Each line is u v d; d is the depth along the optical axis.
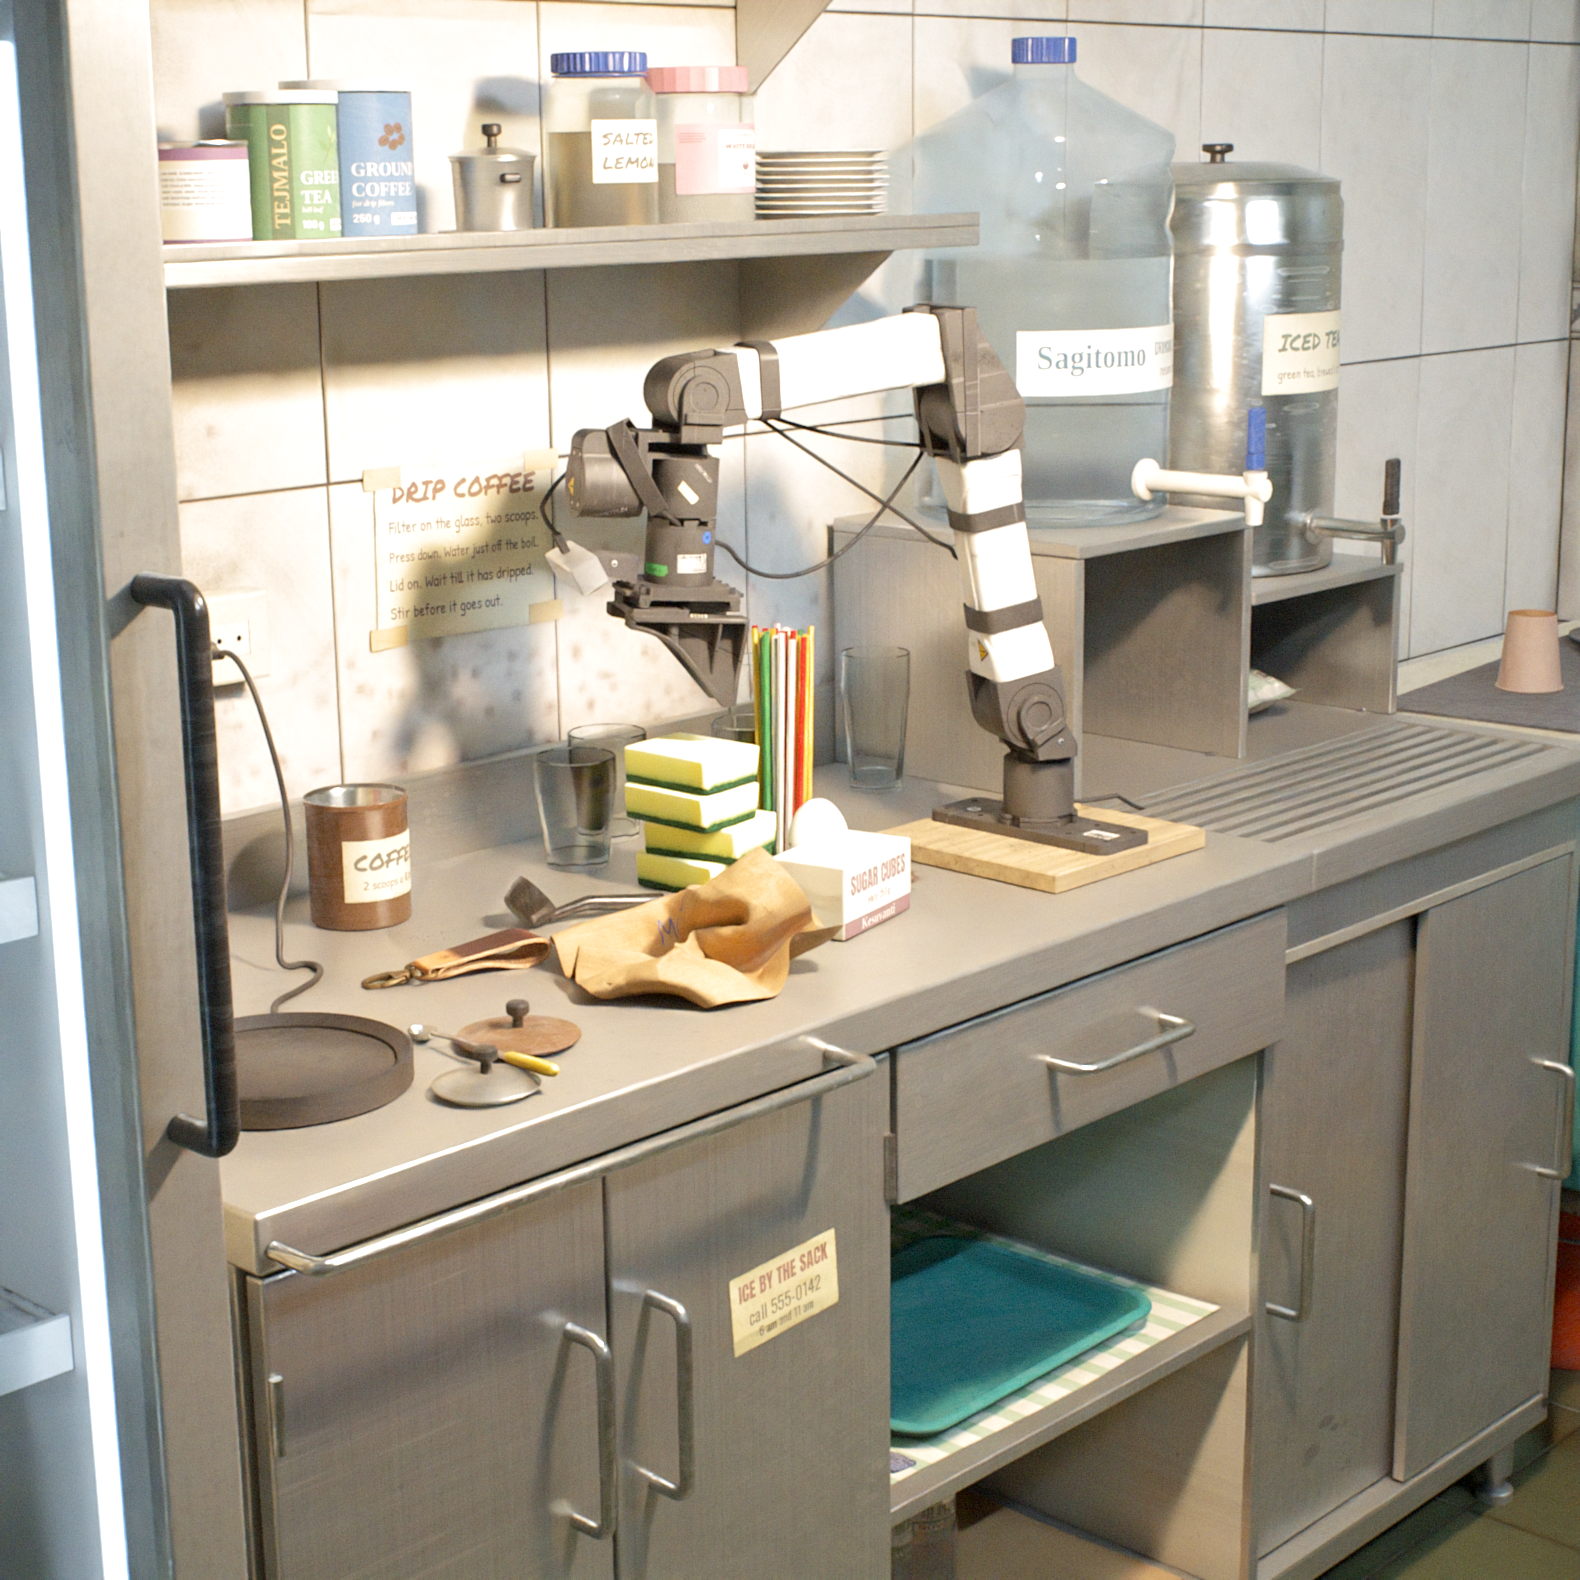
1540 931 2.803
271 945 2.147
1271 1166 2.526
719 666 2.237
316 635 2.288
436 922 2.206
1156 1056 2.277
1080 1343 2.396
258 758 2.263
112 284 1.378
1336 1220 2.629
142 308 1.393
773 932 2.032
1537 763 2.720
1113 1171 2.591
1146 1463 2.626
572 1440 1.834
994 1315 2.500
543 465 2.440
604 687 2.539
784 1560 2.018
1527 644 3.177
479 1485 1.777
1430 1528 2.942
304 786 2.302
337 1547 1.695
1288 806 2.567
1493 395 3.657
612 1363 1.854
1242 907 2.325
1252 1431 2.530
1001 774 2.614
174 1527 1.525
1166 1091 2.529
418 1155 1.693
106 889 1.448
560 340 2.435
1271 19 3.155
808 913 2.047
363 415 2.289
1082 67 2.916
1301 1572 2.636
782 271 2.545
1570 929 2.847
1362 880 2.522
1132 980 2.235
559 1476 1.830
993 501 2.293
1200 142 3.093
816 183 2.414
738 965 2.055
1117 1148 2.582
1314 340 2.779
